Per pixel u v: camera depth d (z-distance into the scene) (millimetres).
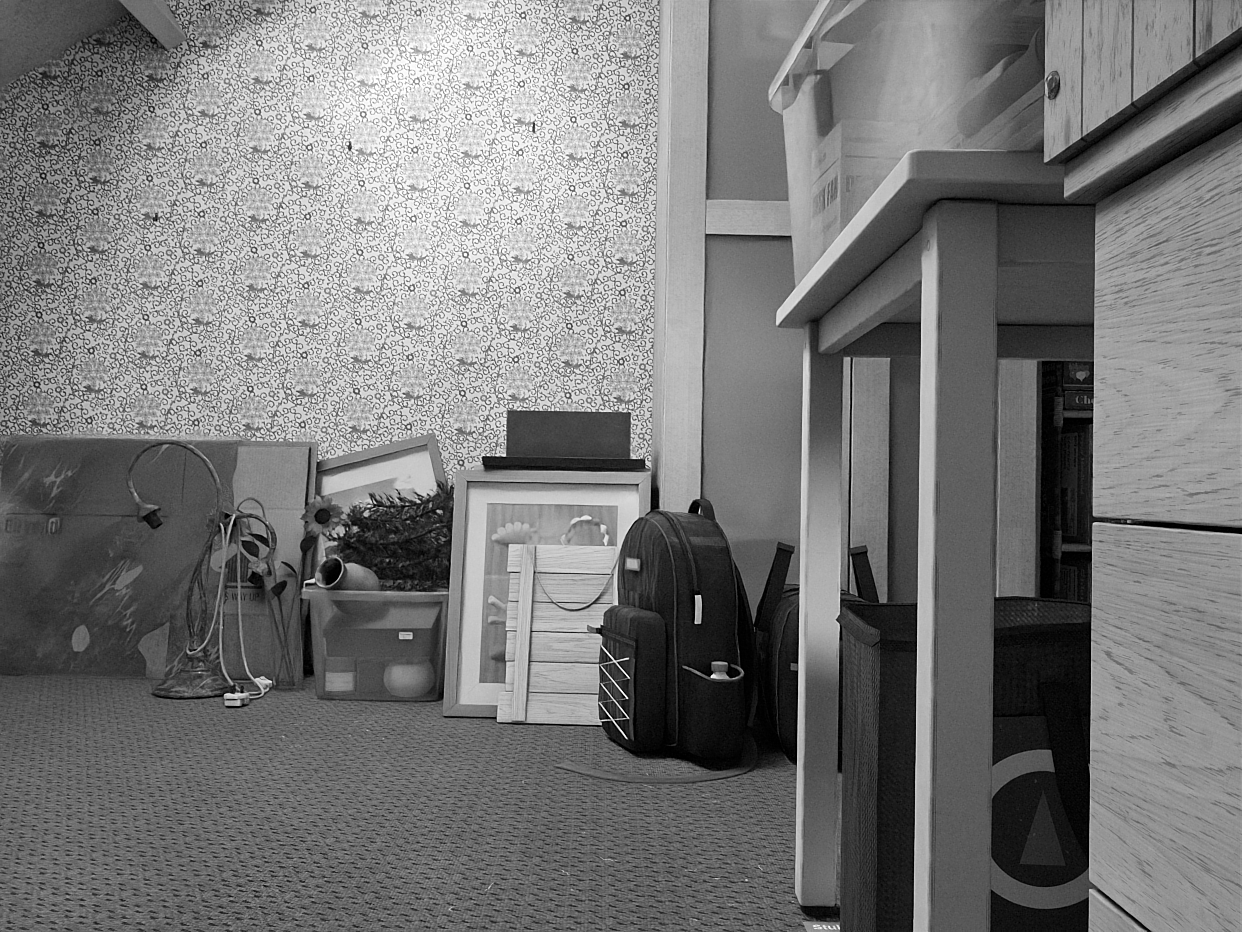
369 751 1977
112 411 2805
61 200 2814
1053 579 2507
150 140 2822
